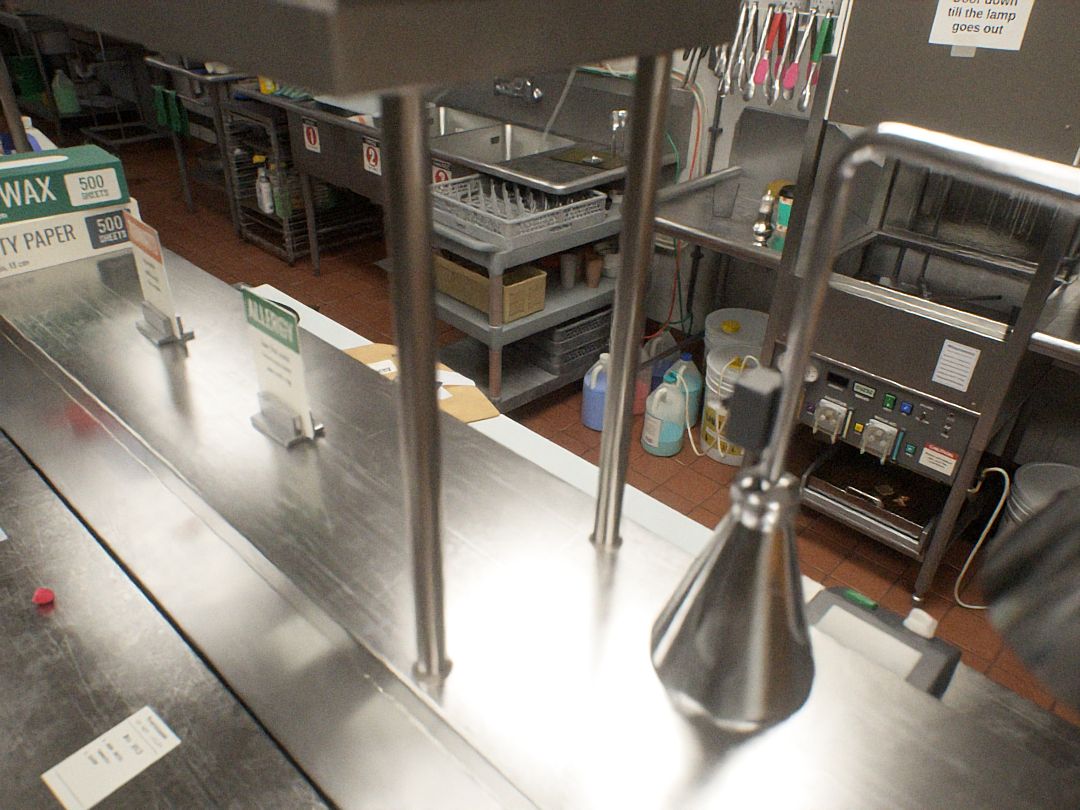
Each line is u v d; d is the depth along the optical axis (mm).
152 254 1035
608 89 3421
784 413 529
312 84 351
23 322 1116
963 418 2126
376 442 899
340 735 781
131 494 1002
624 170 3072
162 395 968
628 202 592
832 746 590
